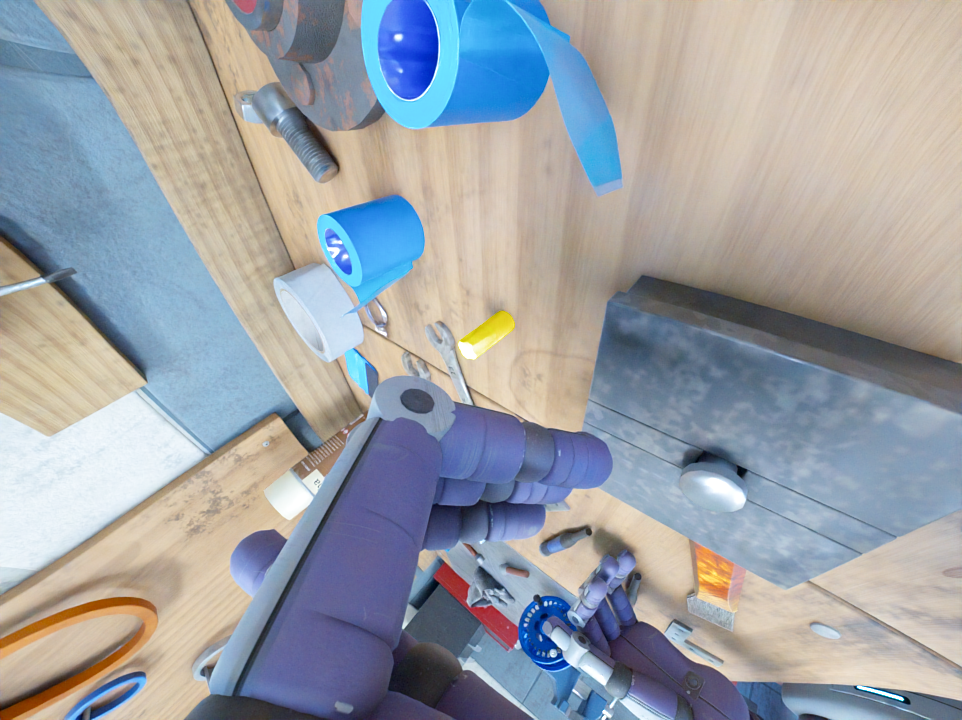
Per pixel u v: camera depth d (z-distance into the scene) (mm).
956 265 68
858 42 60
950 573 108
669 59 83
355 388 530
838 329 92
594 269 140
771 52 69
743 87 77
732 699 207
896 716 306
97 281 250
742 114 80
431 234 193
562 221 136
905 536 112
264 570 78
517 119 121
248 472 451
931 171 63
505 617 1251
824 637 174
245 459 439
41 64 185
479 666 1680
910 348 83
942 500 66
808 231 86
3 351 208
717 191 95
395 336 310
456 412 63
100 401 272
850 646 164
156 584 384
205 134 255
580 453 74
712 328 85
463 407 66
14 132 186
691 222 106
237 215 309
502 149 133
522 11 68
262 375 432
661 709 200
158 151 234
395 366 355
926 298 75
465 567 979
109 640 353
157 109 221
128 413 311
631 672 222
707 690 214
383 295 277
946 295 72
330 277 314
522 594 669
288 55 112
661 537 224
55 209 212
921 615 125
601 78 96
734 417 93
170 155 242
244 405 427
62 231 219
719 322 87
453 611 1310
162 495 358
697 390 97
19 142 189
